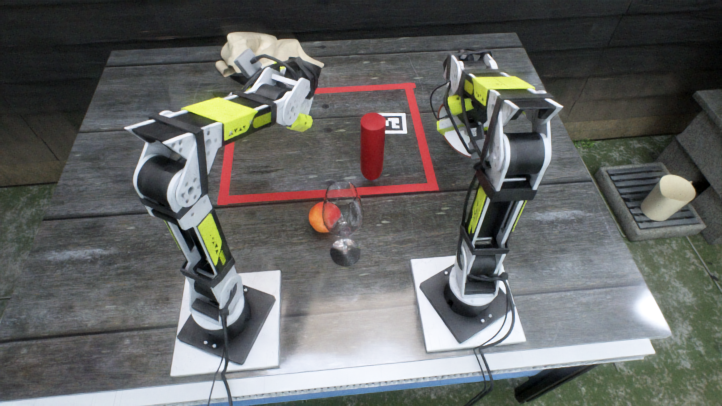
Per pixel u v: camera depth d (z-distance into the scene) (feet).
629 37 5.783
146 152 1.701
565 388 5.105
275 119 2.148
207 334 2.627
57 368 2.591
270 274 2.922
